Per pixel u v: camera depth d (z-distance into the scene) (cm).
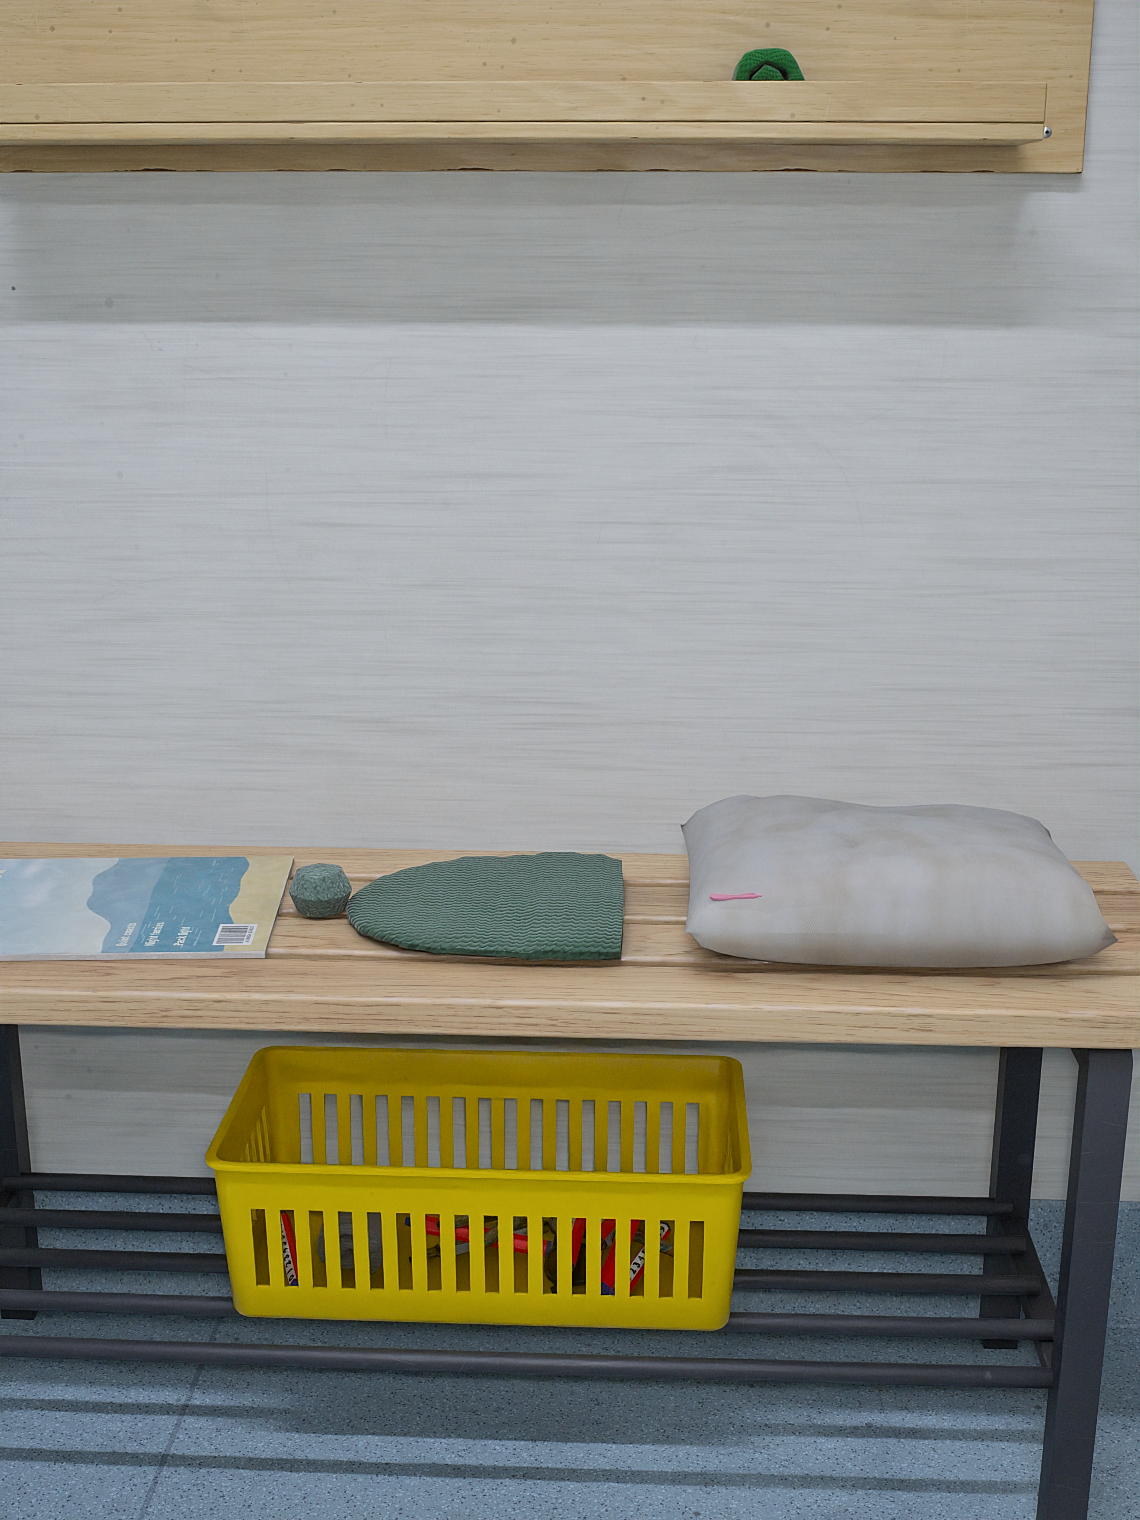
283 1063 156.6
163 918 139.5
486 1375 160.0
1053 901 127.5
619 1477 146.9
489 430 149.9
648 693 155.5
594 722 156.4
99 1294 145.4
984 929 127.8
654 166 142.3
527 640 154.7
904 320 145.9
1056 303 145.0
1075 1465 135.6
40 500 153.3
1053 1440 135.2
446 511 151.9
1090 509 149.4
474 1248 138.9
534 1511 143.0
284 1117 157.7
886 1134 166.0
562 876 143.8
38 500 153.3
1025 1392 157.7
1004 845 132.1
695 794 157.8
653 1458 149.2
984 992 127.8
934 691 154.3
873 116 131.5
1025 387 146.9
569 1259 138.8
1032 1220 167.4
